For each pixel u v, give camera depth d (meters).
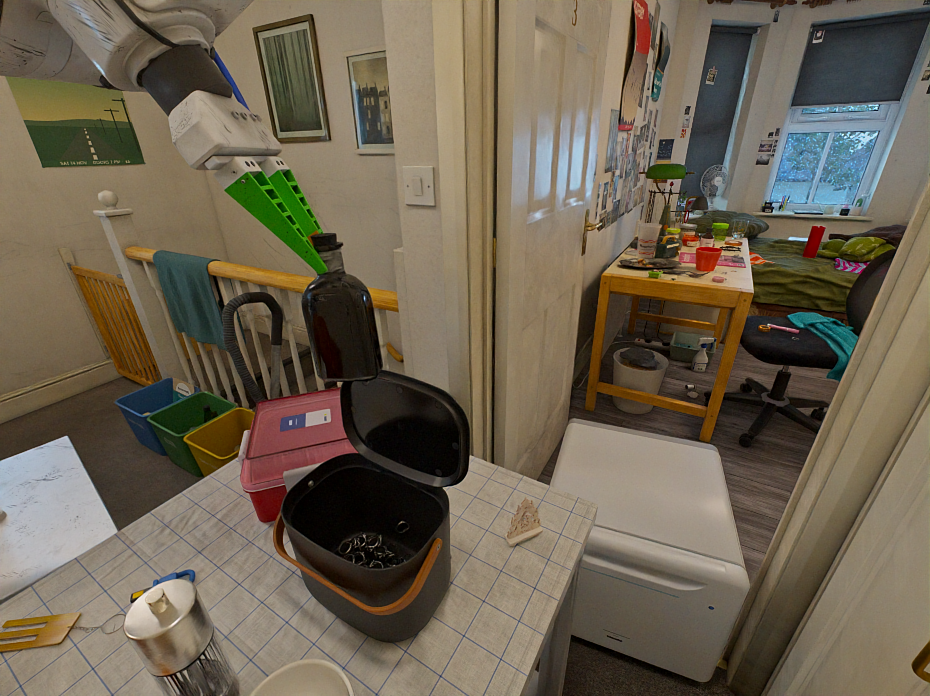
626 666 1.155
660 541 0.998
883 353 0.674
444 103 0.858
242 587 0.565
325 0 1.968
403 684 0.458
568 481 1.183
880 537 0.680
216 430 1.839
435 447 0.519
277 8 2.116
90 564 0.602
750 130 3.655
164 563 0.600
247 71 2.376
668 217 2.536
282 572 0.583
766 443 1.985
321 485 0.571
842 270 2.640
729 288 1.721
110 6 0.269
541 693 0.888
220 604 0.544
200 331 1.823
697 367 2.595
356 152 2.192
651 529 1.030
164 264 1.765
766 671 1.008
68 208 2.351
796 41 3.379
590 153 1.494
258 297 1.404
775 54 3.429
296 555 0.503
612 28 1.837
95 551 0.621
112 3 0.269
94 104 2.354
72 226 2.381
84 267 2.464
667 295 1.834
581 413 2.241
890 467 0.702
